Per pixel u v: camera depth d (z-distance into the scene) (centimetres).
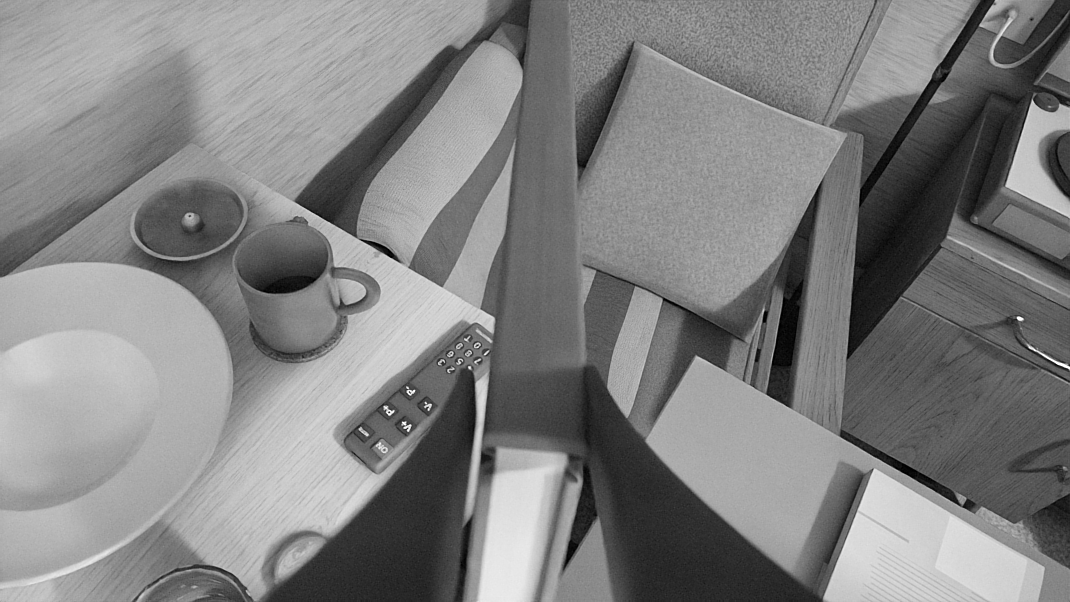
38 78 66.5
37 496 55.8
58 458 59.0
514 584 16.7
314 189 115.0
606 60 118.1
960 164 119.0
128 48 73.5
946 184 121.7
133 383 62.2
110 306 63.2
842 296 101.6
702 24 113.4
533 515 15.3
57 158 72.4
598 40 117.4
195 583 49.8
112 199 76.3
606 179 111.5
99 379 62.9
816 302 100.3
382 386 67.5
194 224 73.6
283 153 103.9
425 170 101.4
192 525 58.2
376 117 120.5
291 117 101.5
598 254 112.9
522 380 14.5
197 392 59.3
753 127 109.7
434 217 98.6
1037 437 115.6
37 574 48.9
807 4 108.0
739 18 111.7
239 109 91.8
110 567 55.5
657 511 9.3
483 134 110.1
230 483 60.6
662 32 114.8
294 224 64.7
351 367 68.3
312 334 65.9
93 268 63.8
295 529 59.1
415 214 96.8
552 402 14.2
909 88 131.8
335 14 98.9
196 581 49.6
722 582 7.8
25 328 61.3
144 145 81.4
